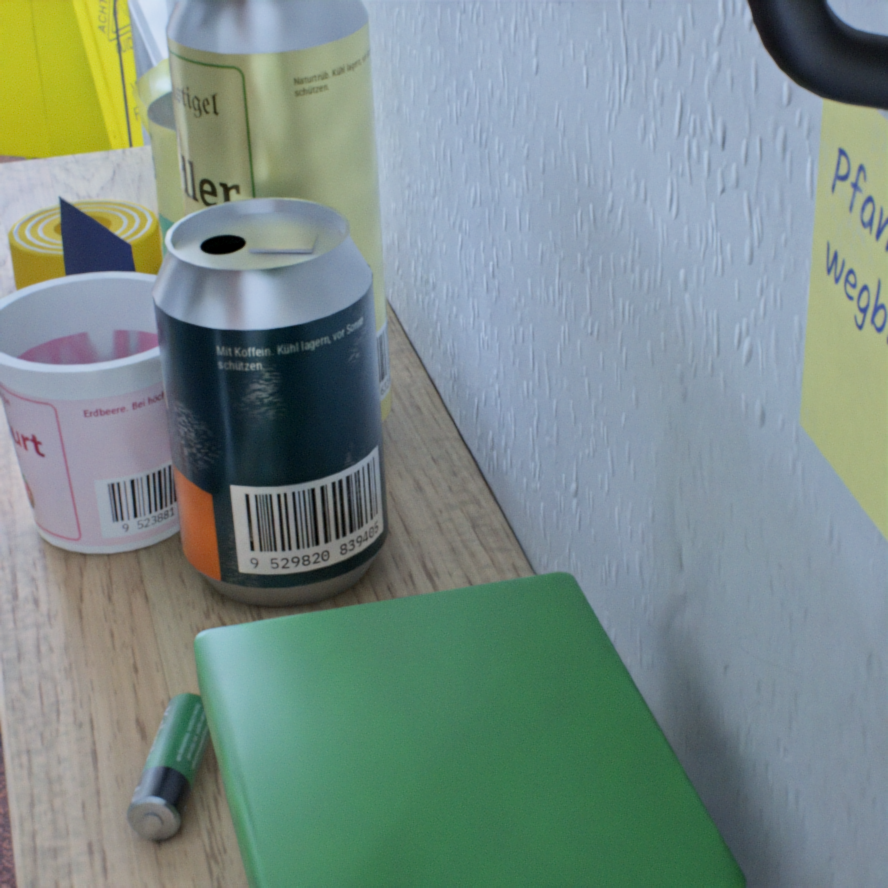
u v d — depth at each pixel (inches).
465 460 29.27
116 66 157.36
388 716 19.18
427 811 17.96
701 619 20.18
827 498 16.50
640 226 20.21
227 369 24.36
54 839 22.41
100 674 25.07
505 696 19.37
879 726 16.15
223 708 19.40
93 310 28.34
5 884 93.65
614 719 18.99
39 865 22.05
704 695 20.45
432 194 29.48
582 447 23.56
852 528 16.08
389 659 19.98
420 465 29.20
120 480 26.85
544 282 24.11
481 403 28.38
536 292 24.54
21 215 37.86
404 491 28.58
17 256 34.23
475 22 25.49
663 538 21.01
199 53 26.36
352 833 17.75
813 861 18.08
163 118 31.59
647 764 18.40
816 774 17.69
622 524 22.41
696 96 18.09
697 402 19.31
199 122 26.86
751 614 18.71
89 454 26.57
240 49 26.13
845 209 15.19
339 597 26.33
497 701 19.31
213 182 27.15
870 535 15.75
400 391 31.18
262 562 25.53
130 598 26.52
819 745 17.51
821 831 17.77
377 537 26.25
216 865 21.93
